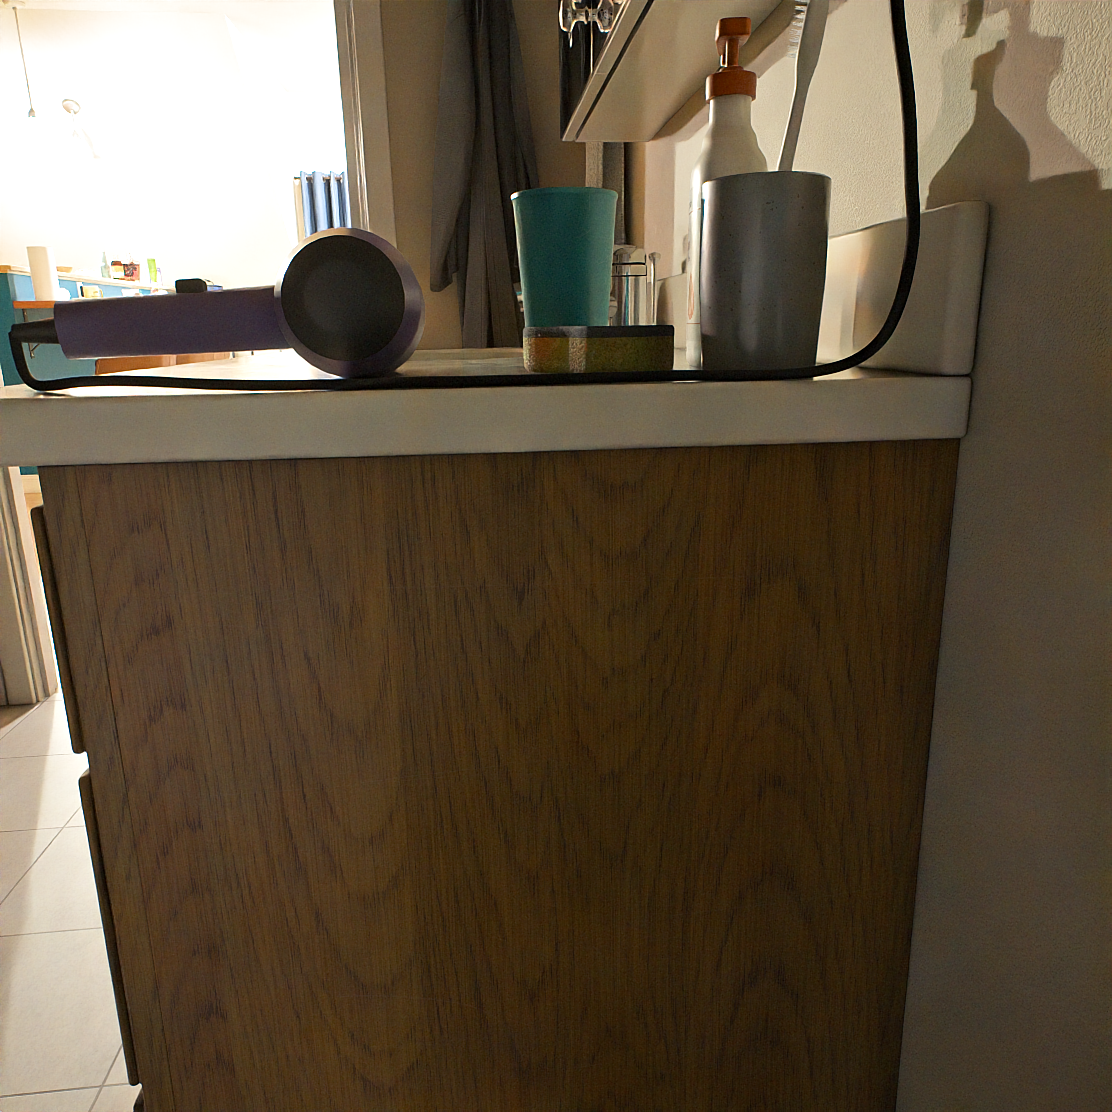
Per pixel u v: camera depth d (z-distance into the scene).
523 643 0.506
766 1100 0.609
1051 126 0.417
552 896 0.551
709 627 0.515
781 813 0.552
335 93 7.489
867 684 0.535
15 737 1.965
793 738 0.539
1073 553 0.413
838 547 0.510
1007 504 0.462
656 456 0.486
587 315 0.658
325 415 0.454
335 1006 0.556
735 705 0.530
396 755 0.516
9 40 5.673
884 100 0.580
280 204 7.014
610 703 0.521
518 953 0.559
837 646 0.526
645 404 0.469
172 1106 0.563
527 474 0.481
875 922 0.580
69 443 0.445
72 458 0.447
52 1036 1.131
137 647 0.485
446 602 0.495
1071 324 0.408
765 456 0.492
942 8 0.507
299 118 7.510
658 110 1.118
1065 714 0.424
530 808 0.534
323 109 7.511
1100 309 0.389
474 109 1.773
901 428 0.486
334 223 7.568
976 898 0.509
